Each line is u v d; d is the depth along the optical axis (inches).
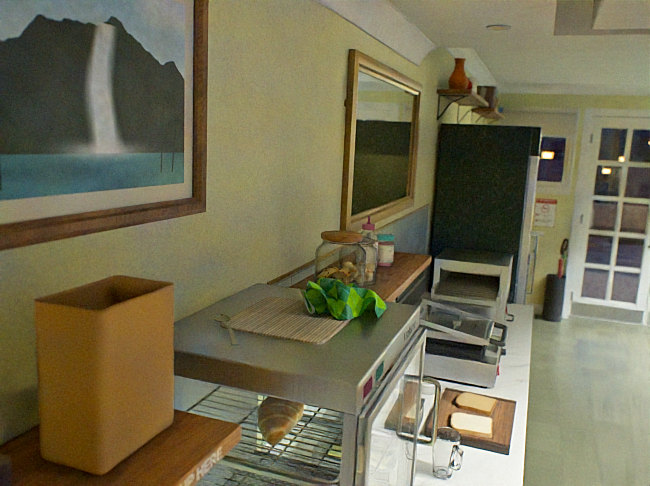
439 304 98.60
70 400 26.61
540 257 248.40
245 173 50.40
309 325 40.92
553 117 237.65
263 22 50.65
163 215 38.47
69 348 26.17
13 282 28.85
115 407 27.00
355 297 44.01
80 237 32.80
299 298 48.21
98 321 25.38
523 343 106.82
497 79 227.84
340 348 37.19
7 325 28.77
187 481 27.24
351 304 43.11
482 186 136.27
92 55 31.88
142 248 38.13
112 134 33.99
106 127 33.47
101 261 34.61
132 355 27.81
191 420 32.25
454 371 86.82
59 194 30.69
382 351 37.03
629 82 217.00
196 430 31.20
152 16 36.27
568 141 241.50
